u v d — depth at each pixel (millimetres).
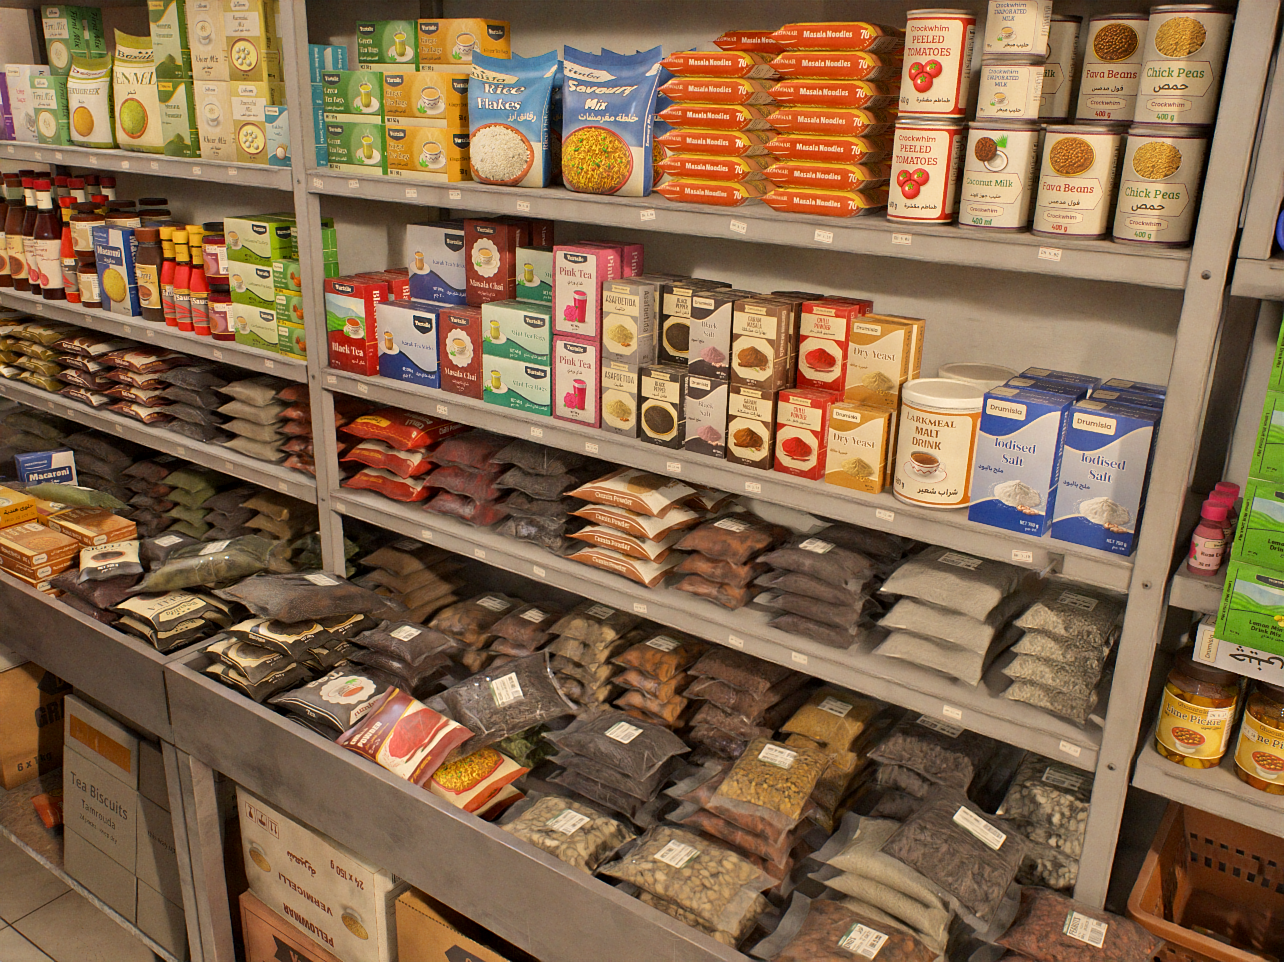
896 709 1711
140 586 2003
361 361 1808
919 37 1164
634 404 1509
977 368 1396
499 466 1758
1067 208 1118
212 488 2341
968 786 1448
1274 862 1436
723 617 1504
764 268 1677
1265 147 994
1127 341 1401
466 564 2210
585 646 1762
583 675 1772
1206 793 1170
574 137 1466
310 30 2116
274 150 1803
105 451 2464
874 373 1334
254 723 1646
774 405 1387
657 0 1666
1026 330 1471
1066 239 1126
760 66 1309
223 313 2007
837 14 1511
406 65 1708
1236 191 1010
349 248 2210
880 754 1470
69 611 1930
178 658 1788
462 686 1613
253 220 1907
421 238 1783
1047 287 1441
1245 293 1030
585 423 1574
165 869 2108
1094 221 1120
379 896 1672
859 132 1236
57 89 2148
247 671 1695
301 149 1738
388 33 1712
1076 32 1187
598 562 1627
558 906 1338
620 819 1517
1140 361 1398
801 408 1363
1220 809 1166
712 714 1637
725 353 1405
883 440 1317
